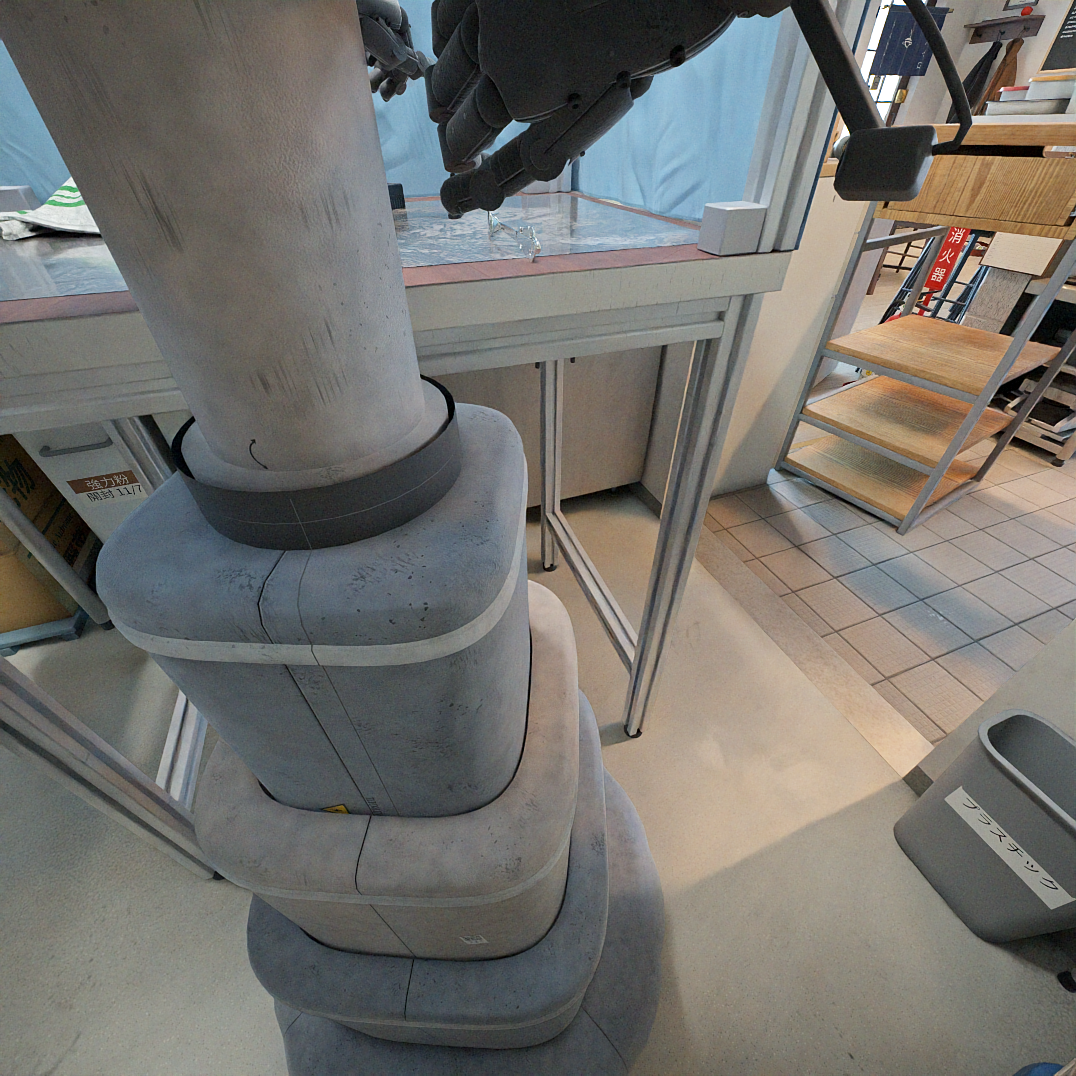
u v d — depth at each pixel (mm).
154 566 199
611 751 1016
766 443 1632
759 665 1172
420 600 189
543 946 421
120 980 752
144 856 880
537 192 837
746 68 469
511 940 388
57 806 948
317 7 133
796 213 426
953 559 1445
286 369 172
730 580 1390
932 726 1050
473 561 202
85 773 588
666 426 1441
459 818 308
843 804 932
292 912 347
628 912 662
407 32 502
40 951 780
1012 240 1755
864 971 749
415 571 195
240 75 127
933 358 1389
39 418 353
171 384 373
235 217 143
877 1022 707
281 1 126
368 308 179
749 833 896
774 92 387
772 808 928
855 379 2454
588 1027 578
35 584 1182
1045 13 4746
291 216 149
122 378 353
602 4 179
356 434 198
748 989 735
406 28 498
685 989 736
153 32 118
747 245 432
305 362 173
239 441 190
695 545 689
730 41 481
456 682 224
